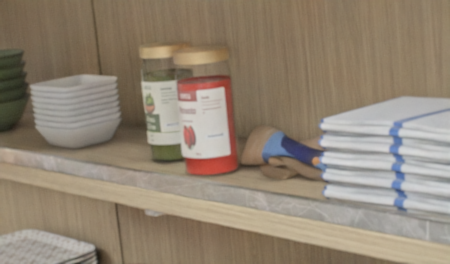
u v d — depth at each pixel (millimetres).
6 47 2259
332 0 1543
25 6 2170
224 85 1467
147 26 1881
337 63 1560
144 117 1941
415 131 1178
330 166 1289
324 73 1584
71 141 1769
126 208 2043
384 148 1210
